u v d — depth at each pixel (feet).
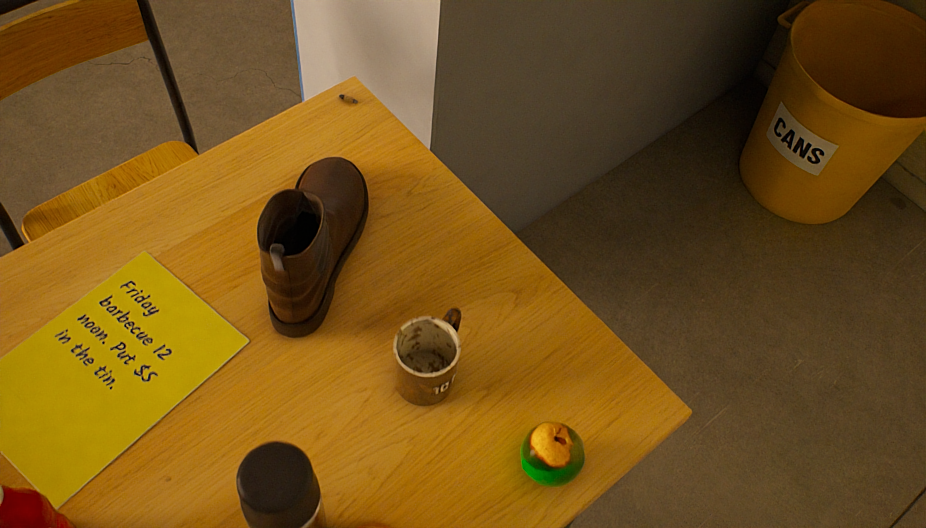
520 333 3.925
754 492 6.166
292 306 3.581
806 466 6.306
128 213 4.084
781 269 7.225
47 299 3.809
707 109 8.133
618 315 6.848
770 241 7.371
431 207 4.256
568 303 4.032
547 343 3.910
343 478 3.499
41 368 3.631
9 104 7.440
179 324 3.794
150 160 5.413
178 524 3.347
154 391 3.620
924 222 7.631
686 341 6.777
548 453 3.378
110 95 7.591
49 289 3.836
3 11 4.313
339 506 3.438
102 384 3.617
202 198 4.166
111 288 3.859
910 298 7.182
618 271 7.071
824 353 6.828
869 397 6.654
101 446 3.477
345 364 3.768
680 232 7.338
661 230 7.332
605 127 6.869
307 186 4.052
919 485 6.304
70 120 7.405
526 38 5.119
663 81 7.003
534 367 3.840
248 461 2.622
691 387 6.566
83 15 4.645
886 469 6.349
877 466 6.355
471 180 5.947
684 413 3.785
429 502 3.478
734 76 8.075
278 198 3.514
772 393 6.599
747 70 8.203
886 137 6.412
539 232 7.210
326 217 3.699
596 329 3.971
